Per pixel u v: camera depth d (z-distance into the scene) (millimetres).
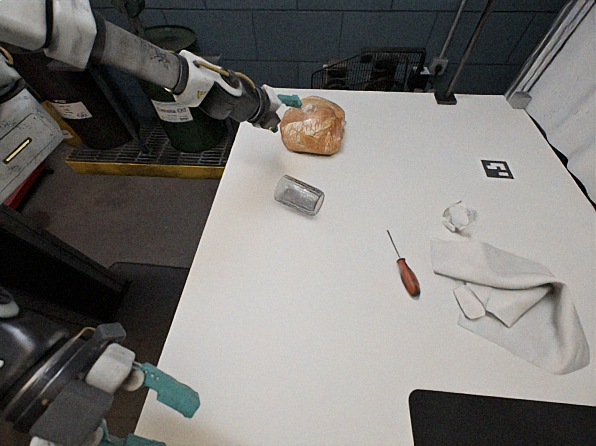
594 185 607
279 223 579
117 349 243
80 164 1677
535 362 419
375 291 489
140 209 1583
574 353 403
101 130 1613
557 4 1290
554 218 579
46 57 1266
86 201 1623
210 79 380
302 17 1394
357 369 417
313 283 499
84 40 269
